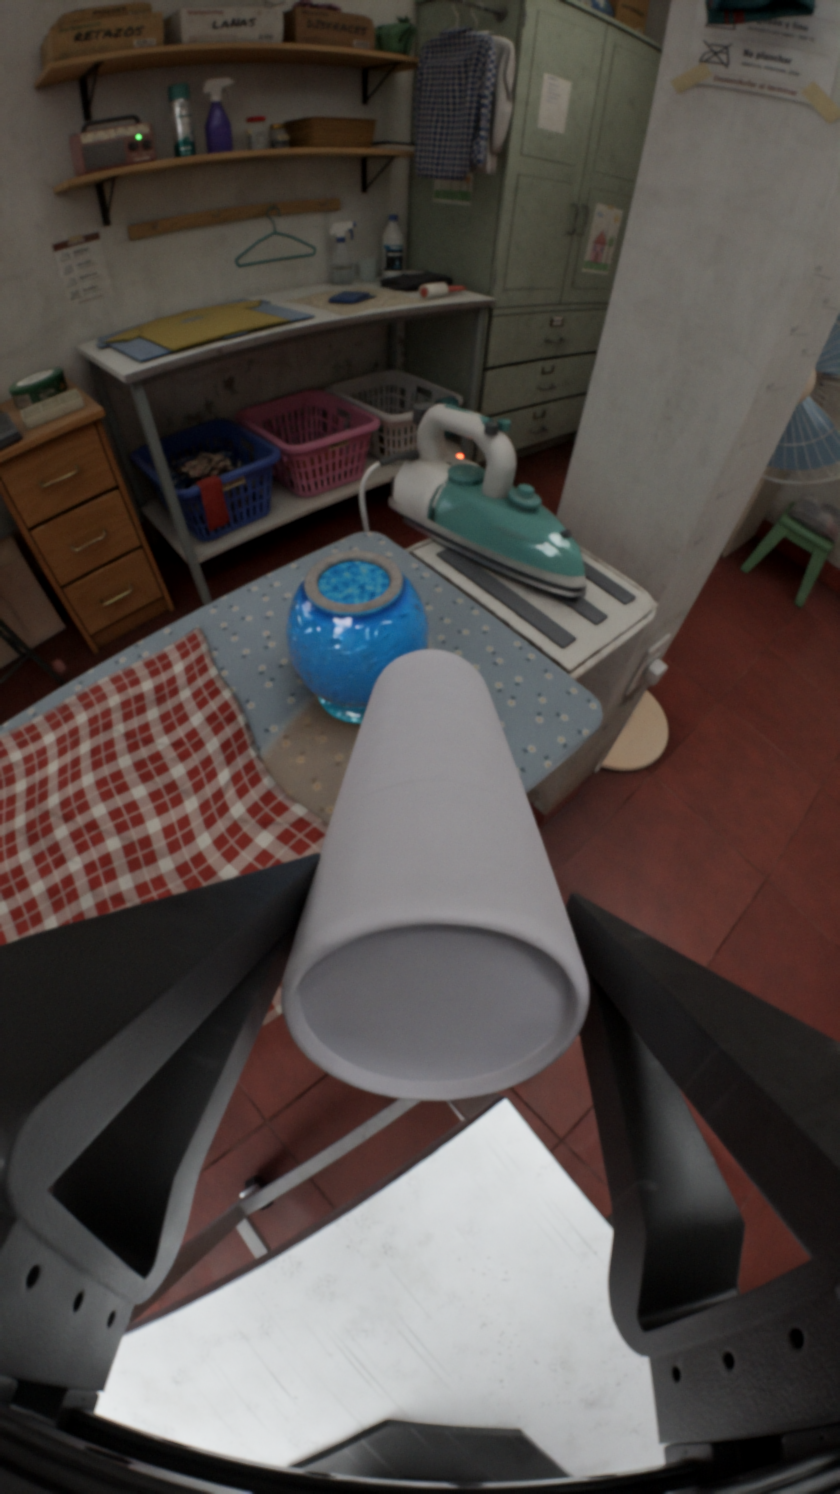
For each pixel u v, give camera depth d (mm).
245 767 413
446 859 75
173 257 1194
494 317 1644
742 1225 53
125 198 957
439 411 524
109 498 1276
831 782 1483
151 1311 691
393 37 806
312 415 1910
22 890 342
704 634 1805
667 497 560
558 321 1838
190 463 1557
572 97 1012
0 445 952
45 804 383
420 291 1411
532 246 1471
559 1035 80
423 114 1020
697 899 1258
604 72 956
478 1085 86
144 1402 173
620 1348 214
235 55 701
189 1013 51
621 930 83
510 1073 85
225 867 368
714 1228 53
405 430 1925
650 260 391
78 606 1431
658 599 660
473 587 565
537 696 472
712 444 478
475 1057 84
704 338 410
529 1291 238
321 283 1576
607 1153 67
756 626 1863
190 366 1109
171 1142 55
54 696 443
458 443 2173
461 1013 79
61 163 761
